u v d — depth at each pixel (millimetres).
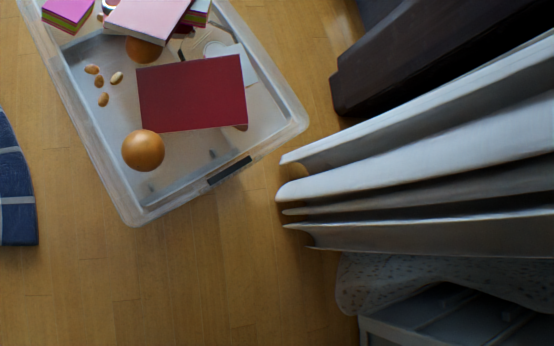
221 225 781
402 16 542
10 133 809
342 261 690
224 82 484
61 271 747
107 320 715
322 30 952
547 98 178
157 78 516
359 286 588
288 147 838
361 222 485
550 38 166
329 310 712
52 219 782
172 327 710
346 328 695
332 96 878
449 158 291
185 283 741
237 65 476
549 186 169
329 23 962
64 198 797
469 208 307
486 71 248
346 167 544
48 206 791
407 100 668
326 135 849
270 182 812
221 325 710
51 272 746
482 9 340
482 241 288
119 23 500
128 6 517
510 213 211
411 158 364
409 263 510
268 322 709
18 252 757
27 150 830
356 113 829
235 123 482
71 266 751
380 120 448
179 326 711
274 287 735
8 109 861
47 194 799
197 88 497
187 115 504
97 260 756
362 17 926
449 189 296
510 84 248
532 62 183
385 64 612
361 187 461
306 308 716
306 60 917
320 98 881
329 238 683
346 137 536
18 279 738
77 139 839
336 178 548
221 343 697
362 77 701
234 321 713
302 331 699
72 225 779
